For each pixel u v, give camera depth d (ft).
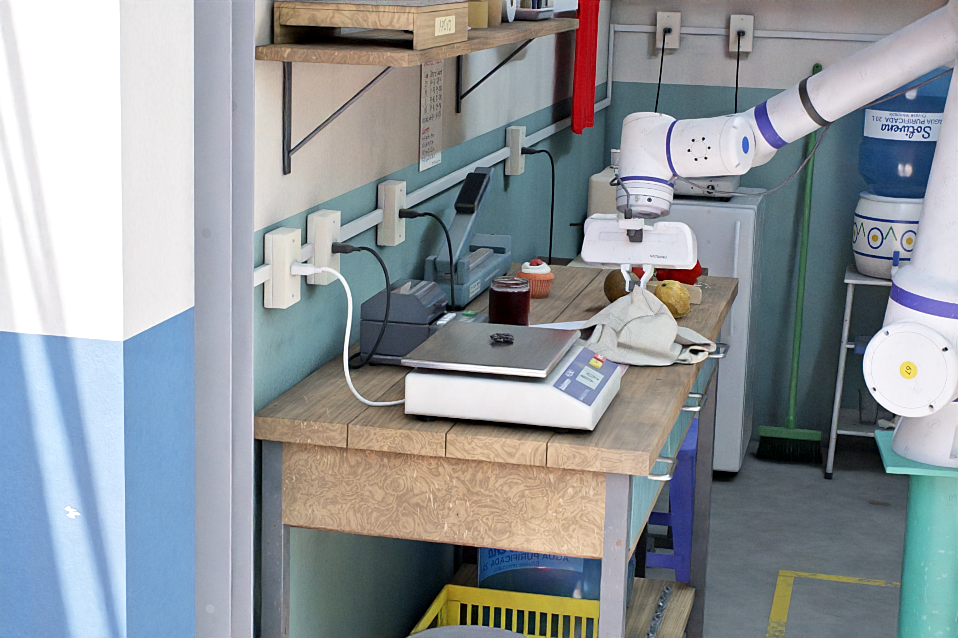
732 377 17.415
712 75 18.585
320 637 10.170
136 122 6.198
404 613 12.031
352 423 8.593
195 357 7.313
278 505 8.812
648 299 10.130
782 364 19.007
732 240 17.156
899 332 9.430
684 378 9.693
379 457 8.642
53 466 6.382
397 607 11.834
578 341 10.175
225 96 7.066
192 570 7.042
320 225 9.332
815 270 18.736
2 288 6.291
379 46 8.645
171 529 6.795
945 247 9.316
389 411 8.832
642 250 10.188
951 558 10.241
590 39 16.252
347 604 10.661
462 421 8.689
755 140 10.283
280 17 8.549
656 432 8.598
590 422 8.428
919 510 10.281
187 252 6.743
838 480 17.906
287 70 8.810
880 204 17.465
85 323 6.245
